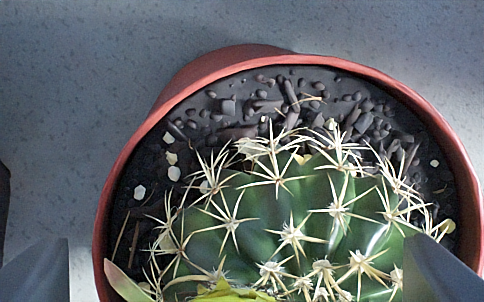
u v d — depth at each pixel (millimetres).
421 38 239
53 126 236
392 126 193
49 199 239
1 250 198
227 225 169
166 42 234
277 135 190
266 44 233
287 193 170
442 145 195
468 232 197
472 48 240
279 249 165
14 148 236
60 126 236
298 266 170
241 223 170
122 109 236
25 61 232
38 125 235
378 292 173
